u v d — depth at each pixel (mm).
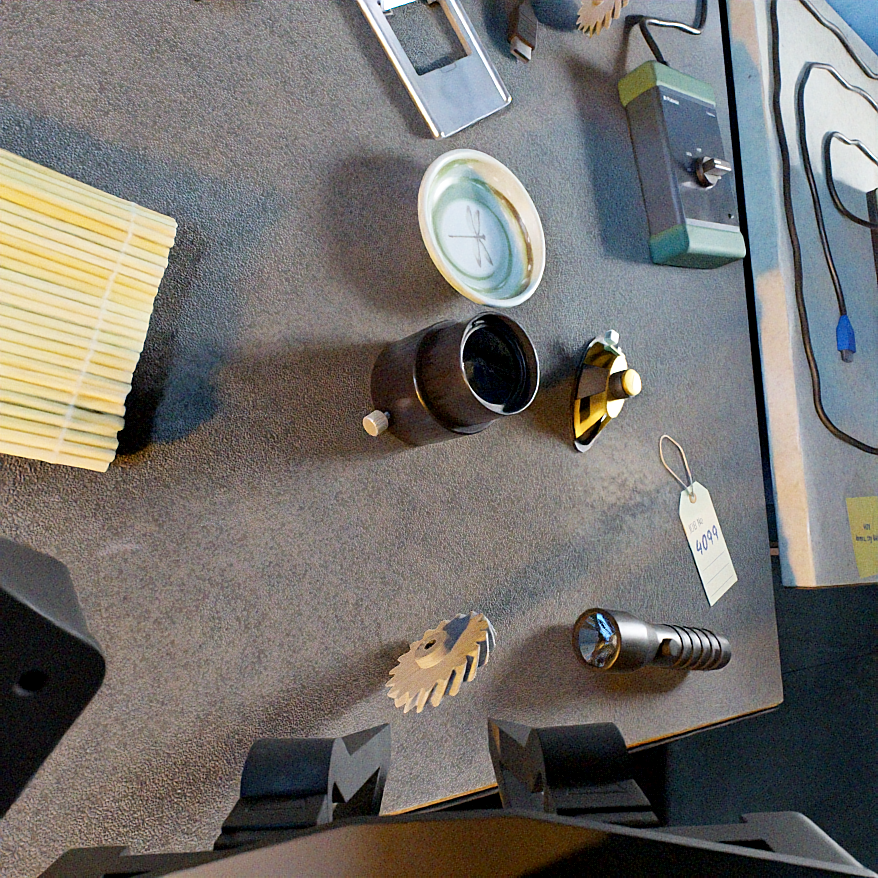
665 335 531
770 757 1959
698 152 537
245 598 298
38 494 256
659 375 518
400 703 310
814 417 626
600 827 109
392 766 330
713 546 527
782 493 609
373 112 384
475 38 435
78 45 290
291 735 302
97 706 258
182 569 284
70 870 122
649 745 465
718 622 517
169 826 267
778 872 108
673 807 1665
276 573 309
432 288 391
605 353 457
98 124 290
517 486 409
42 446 251
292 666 307
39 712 77
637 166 534
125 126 297
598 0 493
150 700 269
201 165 316
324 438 334
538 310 444
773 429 621
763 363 635
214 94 325
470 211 408
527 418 423
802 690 2125
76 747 252
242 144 330
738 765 1857
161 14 315
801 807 2021
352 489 339
